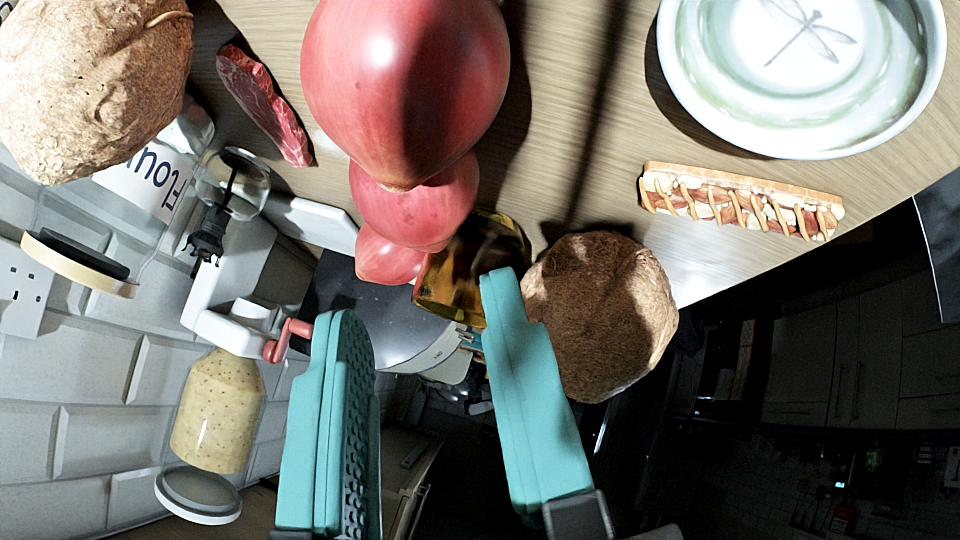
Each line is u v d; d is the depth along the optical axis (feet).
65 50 0.248
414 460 4.834
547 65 0.464
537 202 0.852
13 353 0.640
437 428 11.812
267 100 0.681
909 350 2.915
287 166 1.098
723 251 0.739
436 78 0.297
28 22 0.199
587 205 0.787
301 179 1.172
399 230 0.604
